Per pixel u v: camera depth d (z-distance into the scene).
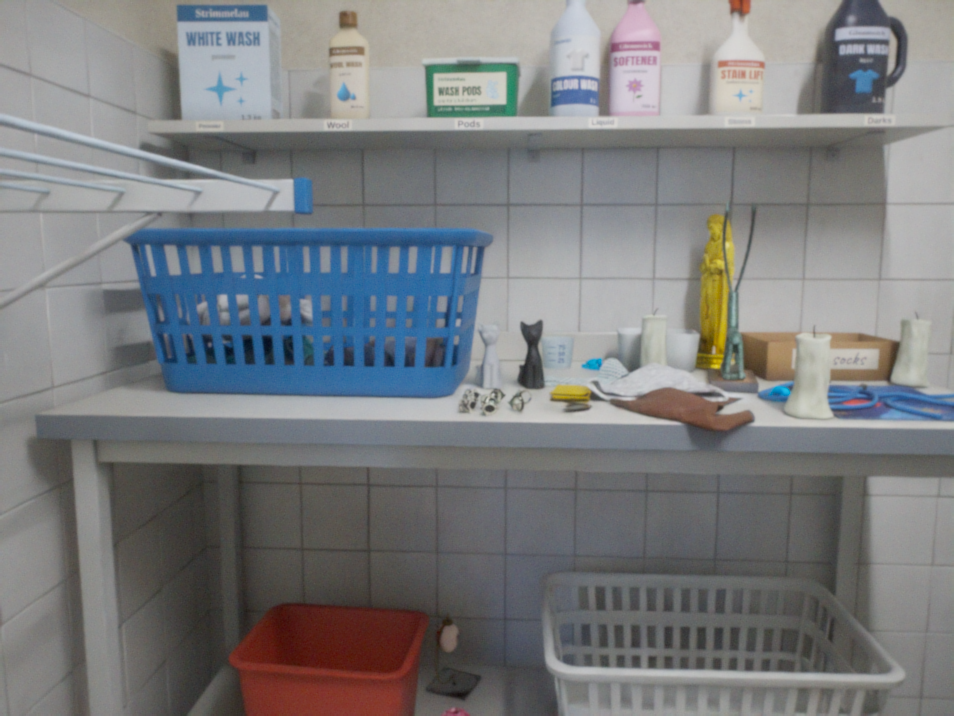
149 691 1.483
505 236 1.610
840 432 1.004
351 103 1.425
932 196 1.546
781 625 1.529
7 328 1.063
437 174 1.602
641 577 1.540
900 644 1.673
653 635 1.706
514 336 1.601
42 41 1.133
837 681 1.169
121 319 1.364
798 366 1.050
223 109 1.441
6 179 1.060
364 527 1.716
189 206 0.873
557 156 1.582
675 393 1.096
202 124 1.374
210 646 1.773
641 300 1.610
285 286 1.161
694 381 1.164
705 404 1.036
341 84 1.424
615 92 1.434
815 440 1.008
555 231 1.602
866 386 1.229
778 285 1.588
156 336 1.211
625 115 1.434
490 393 1.155
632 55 1.417
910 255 1.563
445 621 1.555
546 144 1.519
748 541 1.664
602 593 1.701
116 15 1.350
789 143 1.499
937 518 1.632
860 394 1.172
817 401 1.039
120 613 1.372
